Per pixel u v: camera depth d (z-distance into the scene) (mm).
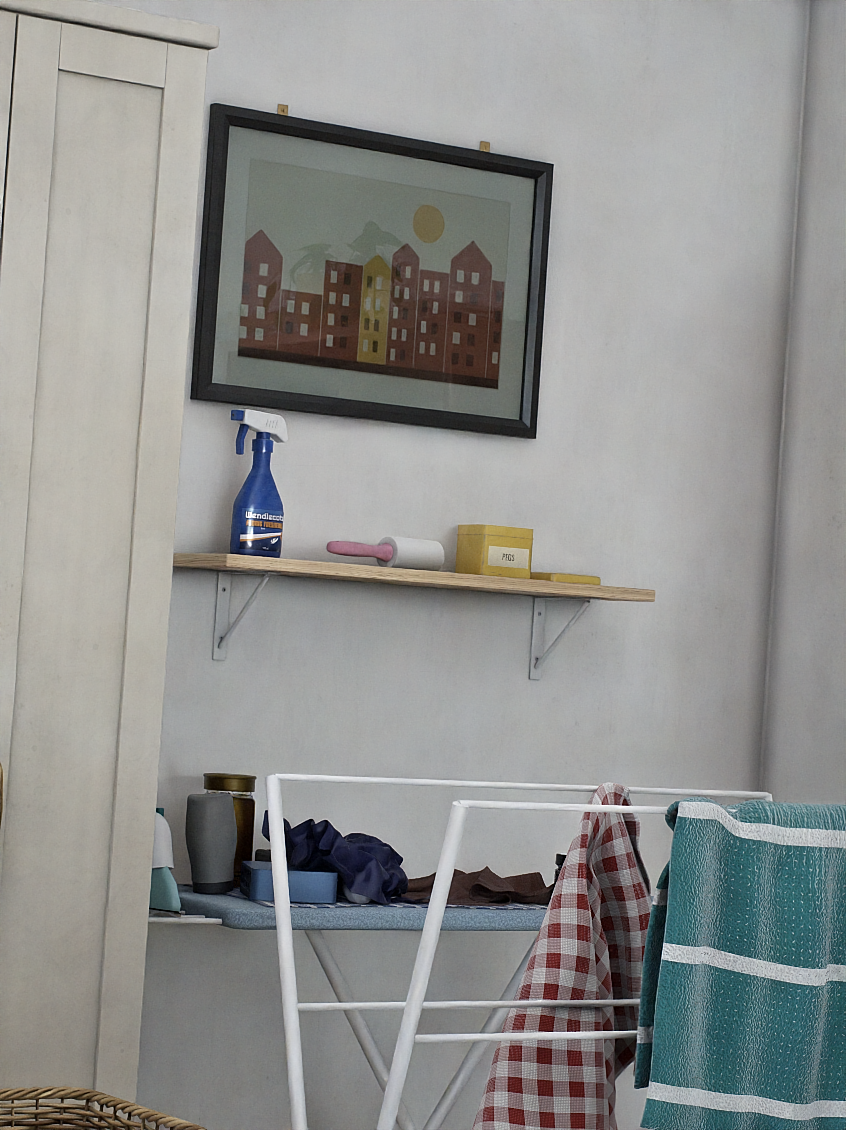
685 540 4906
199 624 4399
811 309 4977
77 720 3656
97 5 3645
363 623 4559
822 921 2502
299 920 3998
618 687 4832
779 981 2494
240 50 4429
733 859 2478
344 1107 4548
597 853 2776
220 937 4424
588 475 4795
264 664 4462
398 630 4595
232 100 4422
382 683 4579
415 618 4612
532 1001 2673
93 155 3660
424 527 4619
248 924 3956
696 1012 2440
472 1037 2407
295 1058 2518
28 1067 3623
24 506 3604
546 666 4752
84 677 3660
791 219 5027
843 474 4873
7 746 3595
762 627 5000
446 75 4634
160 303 3705
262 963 4465
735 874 2477
